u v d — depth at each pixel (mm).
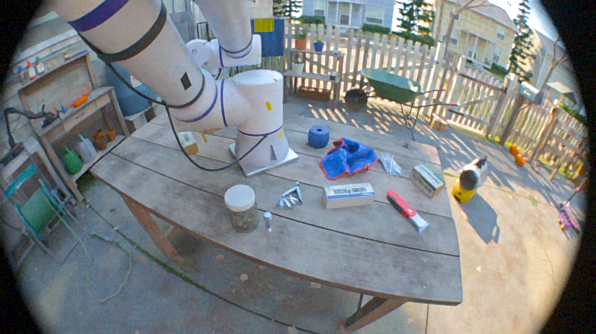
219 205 626
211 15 275
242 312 1030
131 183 679
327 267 484
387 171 744
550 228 1200
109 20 146
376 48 2703
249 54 585
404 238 536
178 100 435
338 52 2667
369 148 777
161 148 850
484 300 912
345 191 622
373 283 444
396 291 421
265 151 711
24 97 886
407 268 465
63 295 804
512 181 1845
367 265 483
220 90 594
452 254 478
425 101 2947
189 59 366
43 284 784
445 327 853
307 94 3175
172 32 267
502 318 757
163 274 1153
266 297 1112
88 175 1830
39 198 882
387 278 450
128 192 643
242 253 512
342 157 718
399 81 2723
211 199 642
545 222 1279
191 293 1085
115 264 1132
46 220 926
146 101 2098
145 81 311
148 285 1072
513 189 1734
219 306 1045
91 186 1705
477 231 1373
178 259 1249
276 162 745
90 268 1037
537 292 774
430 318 924
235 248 519
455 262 456
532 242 1148
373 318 708
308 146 862
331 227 575
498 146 2495
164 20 228
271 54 3080
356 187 635
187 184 692
